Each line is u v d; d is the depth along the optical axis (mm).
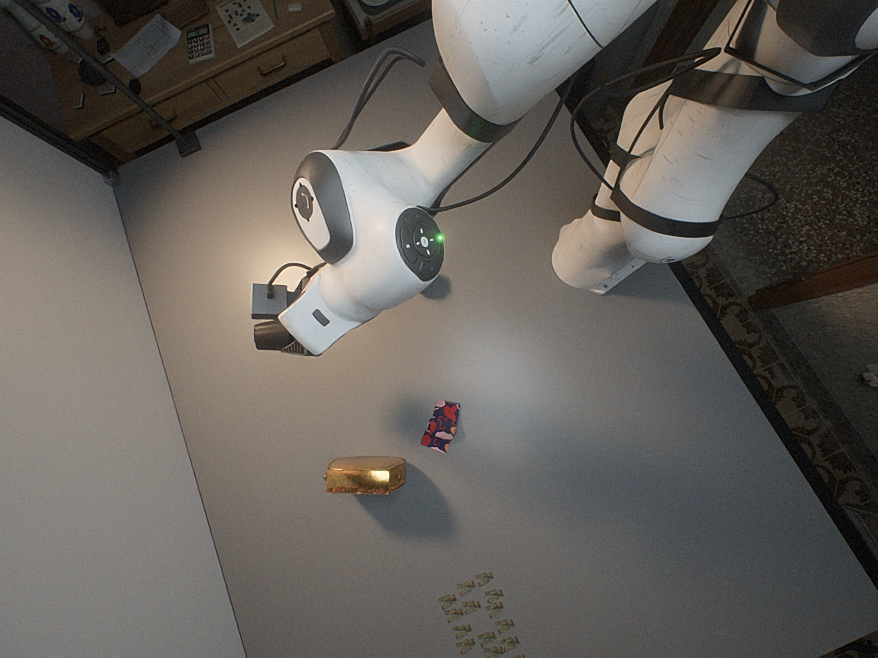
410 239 313
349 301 378
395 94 924
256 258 875
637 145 453
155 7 1116
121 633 538
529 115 877
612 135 1683
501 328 788
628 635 662
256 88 1200
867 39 169
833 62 253
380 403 782
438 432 744
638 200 435
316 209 327
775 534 669
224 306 859
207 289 872
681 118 352
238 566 748
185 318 863
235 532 761
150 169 952
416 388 781
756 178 478
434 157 371
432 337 798
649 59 1407
